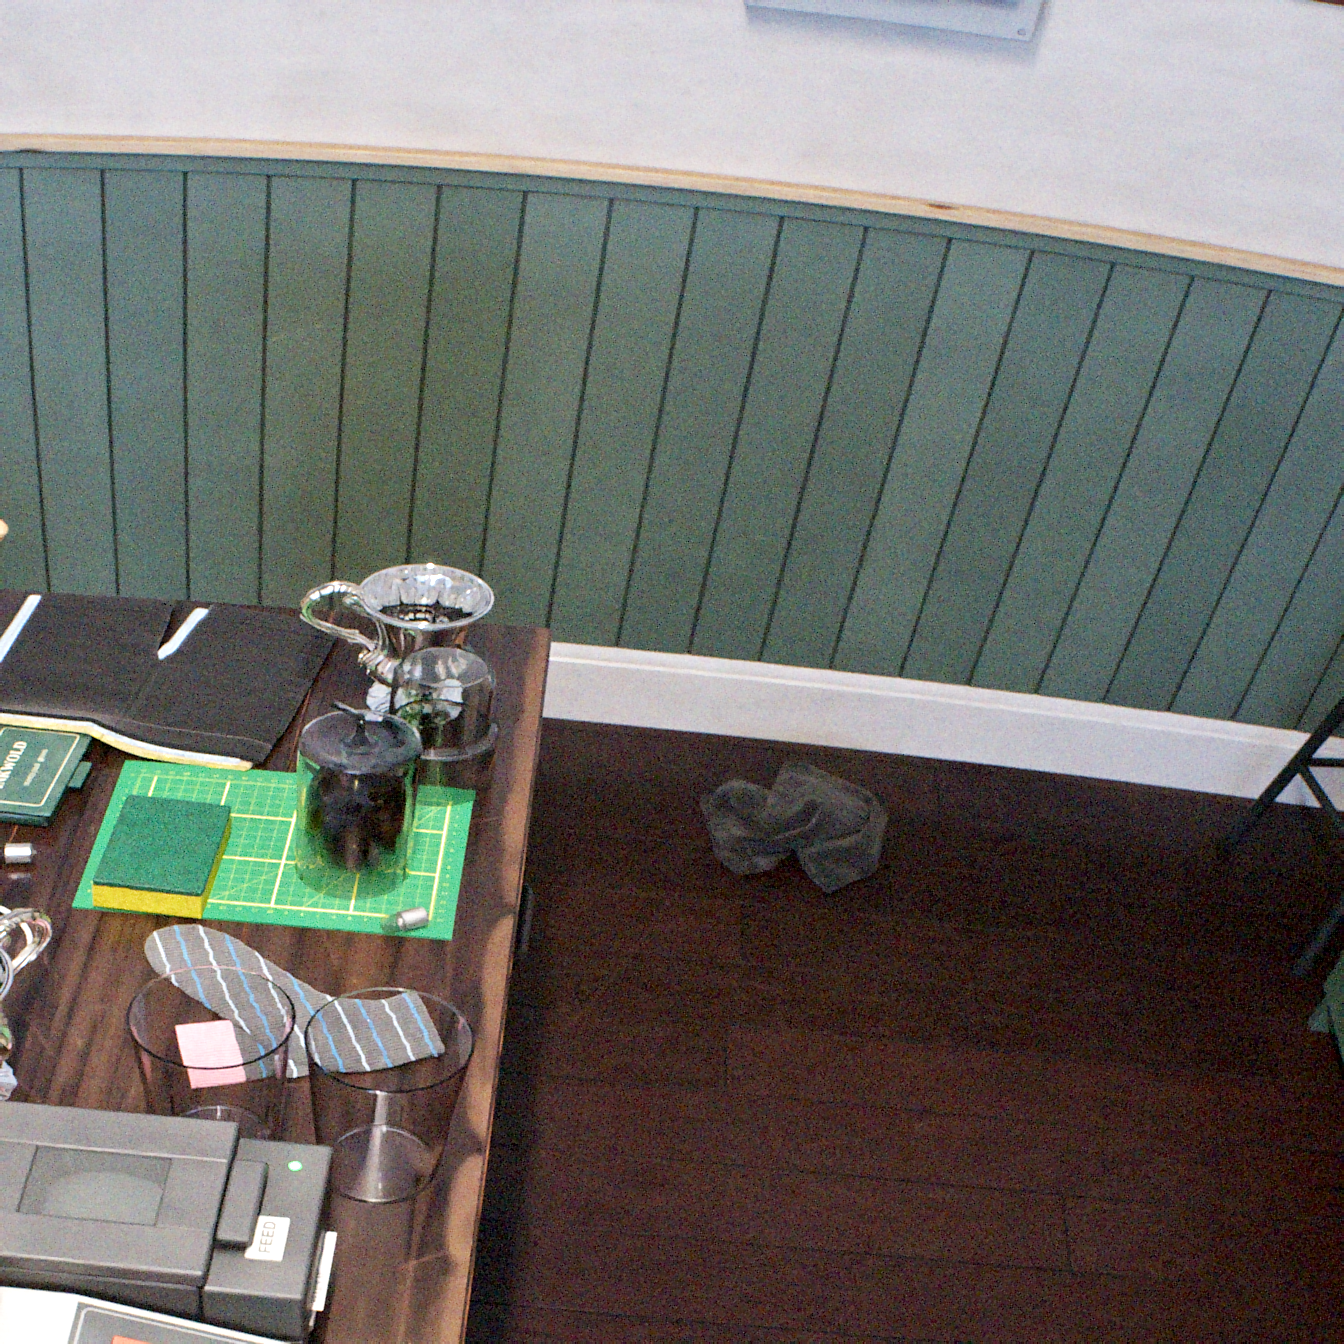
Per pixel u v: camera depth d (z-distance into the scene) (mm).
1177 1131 2431
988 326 2242
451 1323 1132
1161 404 2308
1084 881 2737
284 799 1421
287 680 1502
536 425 2456
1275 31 1832
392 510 2602
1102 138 1991
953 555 2574
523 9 1928
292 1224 1040
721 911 2649
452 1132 1226
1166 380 2275
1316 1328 2235
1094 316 2208
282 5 1943
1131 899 2718
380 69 2014
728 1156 2367
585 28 1944
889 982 2577
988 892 2707
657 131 2060
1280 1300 2261
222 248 2246
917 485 2477
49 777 1404
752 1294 2234
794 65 1960
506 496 2565
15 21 1973
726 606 2700
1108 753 2854
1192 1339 2218
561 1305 2211
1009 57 1914
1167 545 2511
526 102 2040
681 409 2411
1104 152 2007
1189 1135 2428
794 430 2422
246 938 1328
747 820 2729
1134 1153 2403
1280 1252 2309
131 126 2101
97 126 2103
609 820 2760
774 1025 2514
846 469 2468
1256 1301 2258
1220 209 2051
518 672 1543
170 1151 1048
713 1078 2448
